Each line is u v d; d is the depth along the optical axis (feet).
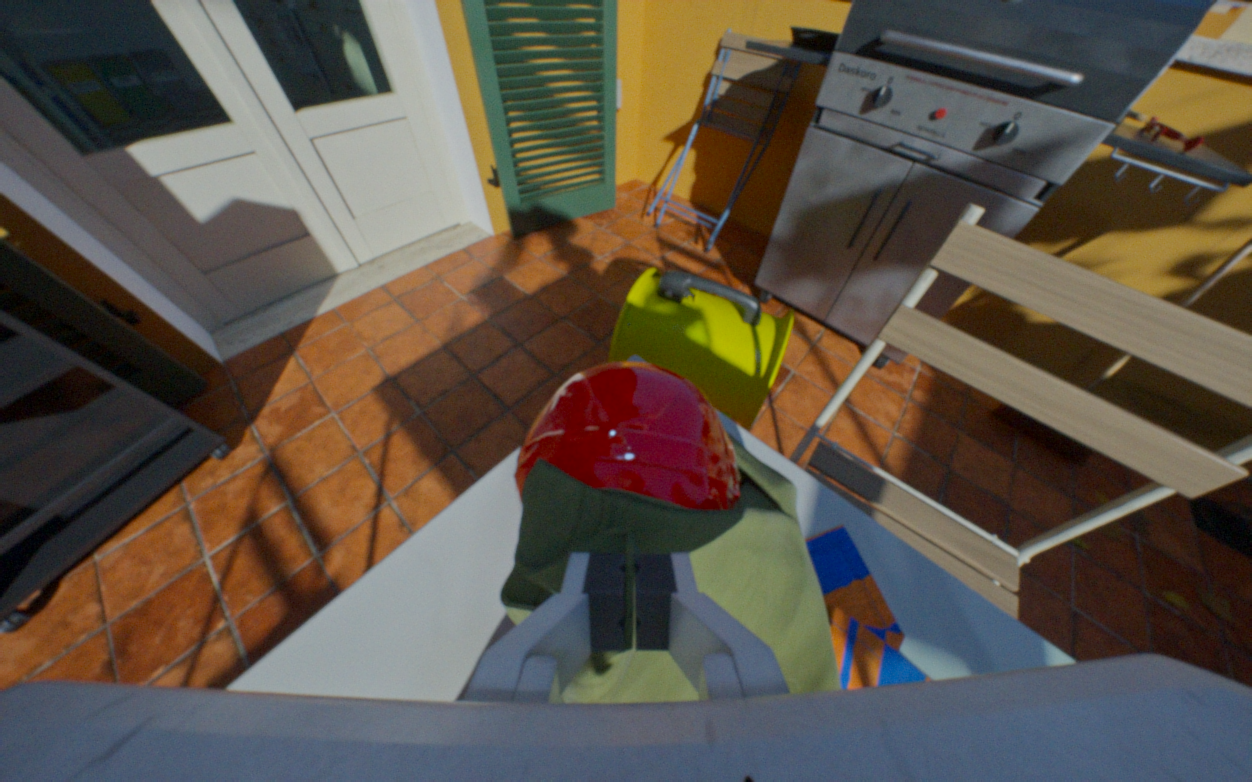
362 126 4.162
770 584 0.456
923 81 2.527
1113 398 4.279
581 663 0.251
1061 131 2.207
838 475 1.833
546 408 0.452
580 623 0.246
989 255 1.175
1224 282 3.142
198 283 3.717
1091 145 2.152
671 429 0.399
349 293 4.635
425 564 0.625
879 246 3.468
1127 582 2.950
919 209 3.053
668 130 6.371
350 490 3.008
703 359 2.827
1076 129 2.156
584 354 4.231
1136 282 3.578
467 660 0.542
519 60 4.115
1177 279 3.353
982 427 3.993
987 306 4.717
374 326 4.278
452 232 5.731
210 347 3.740
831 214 3.597
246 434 3.239
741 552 0.430
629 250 5.679
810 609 0.461
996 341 4.879
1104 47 1.918
